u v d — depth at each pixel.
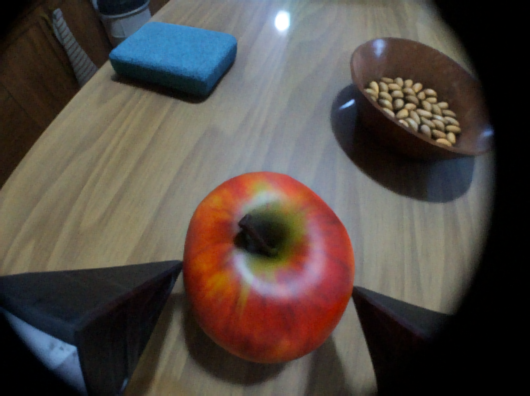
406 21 0.256
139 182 0.148
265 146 0.159
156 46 0.188
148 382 0.093
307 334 0.058
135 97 0.191
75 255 0.124
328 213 0.076
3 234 0.131
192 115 0.177
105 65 0.219
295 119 0.171
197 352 0.099
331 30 0.238
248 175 0.083
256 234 0.064
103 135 0.170
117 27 1.155
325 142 0.159
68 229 0.132
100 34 1.358
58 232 0.131
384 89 0.170
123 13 1.091
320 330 0.060
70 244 0.128
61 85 1.200
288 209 0.072
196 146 0.161
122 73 0.199
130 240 0.128
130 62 0.184
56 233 0.131
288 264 0.068
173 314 0.108
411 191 0.137
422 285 0.108
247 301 0.060
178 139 0.165
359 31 0.238
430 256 0.116
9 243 0.128
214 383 0.093
